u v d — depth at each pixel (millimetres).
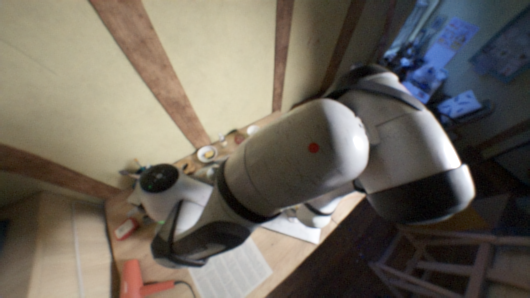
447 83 1888
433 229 1280
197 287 557
